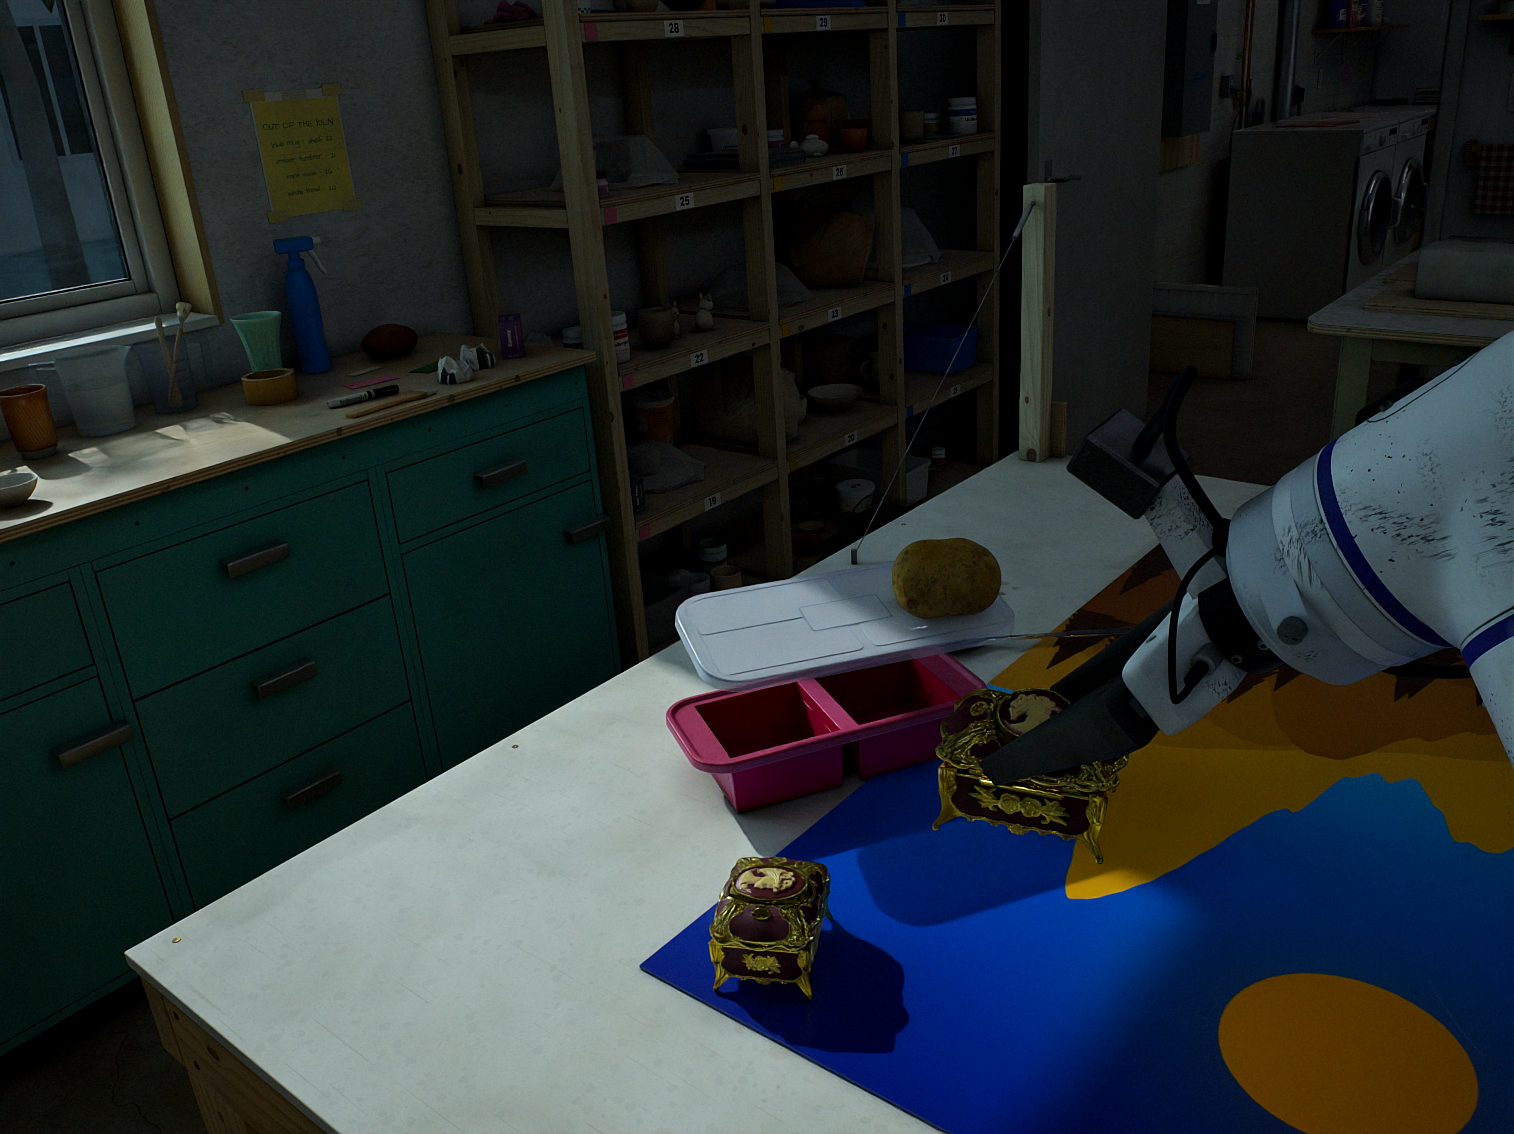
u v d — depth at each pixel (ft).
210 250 7.802
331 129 8.278
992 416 13.391
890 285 11.324
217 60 7.595
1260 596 1.717
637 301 10.851
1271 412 15.989
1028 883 3.224
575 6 7.894
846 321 13.370
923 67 13.569
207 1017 2.969
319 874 3.489
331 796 7.371
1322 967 2.858
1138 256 14.836
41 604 5.849
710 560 10.922
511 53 9.296
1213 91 20.205
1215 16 18.601
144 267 7.977
